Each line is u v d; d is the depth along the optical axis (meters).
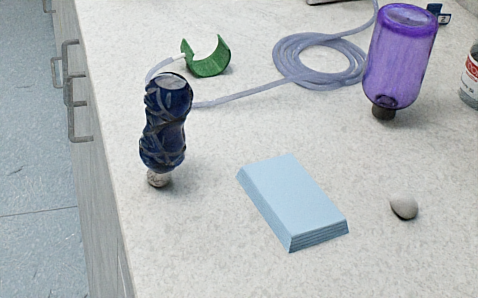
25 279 1.549
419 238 0.574
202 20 0.903
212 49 0.837
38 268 1.578
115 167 0.638
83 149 1.258
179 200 0.602
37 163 1.900
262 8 0.941
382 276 0.537
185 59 0.780
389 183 0.633
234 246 0.558
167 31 0.873
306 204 0.585
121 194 0.606
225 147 0.670
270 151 0.668
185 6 0.937
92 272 1.250
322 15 0.930
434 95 0.767
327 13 0.936
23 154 1.932
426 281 0.534
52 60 1.700
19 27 2.580
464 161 0.666
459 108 0.746
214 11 0.928
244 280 0.528
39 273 1.565
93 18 0.896
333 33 0.886
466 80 0.742
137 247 0.553
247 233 0.571
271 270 0.537
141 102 0.732
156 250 0.551
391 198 0.594
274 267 0.540
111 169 0.635
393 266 0.546
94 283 1.215
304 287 0.524
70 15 1.368
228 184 0.623
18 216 1.720
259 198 0.597
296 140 0.685
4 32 2.541
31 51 2.429
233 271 0.535
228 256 0.548
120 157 0.651
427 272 0.542
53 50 2.441
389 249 0.562
